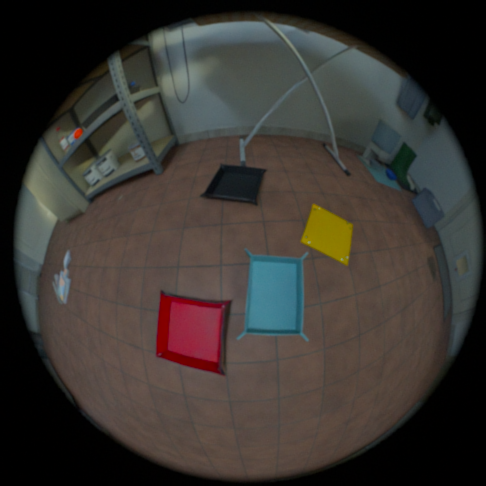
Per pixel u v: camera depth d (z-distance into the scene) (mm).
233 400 244
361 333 310
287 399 240
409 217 522
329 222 479
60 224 600
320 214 494
